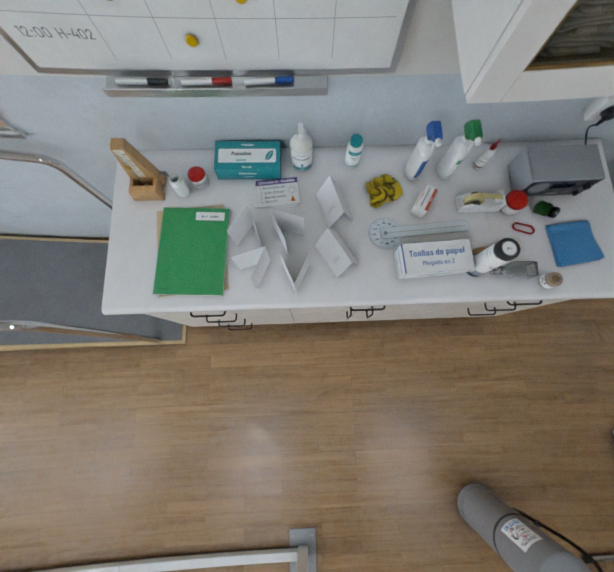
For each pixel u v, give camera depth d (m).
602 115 1.027
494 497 1.608
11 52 0.818
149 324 1.877
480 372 1.897
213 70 0.849
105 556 1.667
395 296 1.069
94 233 1.902
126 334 1.518
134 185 1.093
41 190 1.428
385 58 0.832
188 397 1.838
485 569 1.682
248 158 1.106
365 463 1.778
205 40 0.771
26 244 1.837
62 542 1.678
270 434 1.803
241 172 1.111
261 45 0.786
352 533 1.703
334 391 1.859
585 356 1.929
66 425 1.796
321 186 1.153
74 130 1.073
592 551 1.712
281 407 1.835
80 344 1.785
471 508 1.619
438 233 1.119
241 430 1.805
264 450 1.784
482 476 1.774
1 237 1.824
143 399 1.832
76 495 1.723
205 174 1.103
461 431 1.823
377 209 1.137
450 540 1.705
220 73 0.858
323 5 0.705
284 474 1.759
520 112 1.065
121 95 0.856
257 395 1.847
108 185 1.400
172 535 1.689
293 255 1.094
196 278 1.058
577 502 1.758
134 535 1.687
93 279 1.868
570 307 1.993
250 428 1.808
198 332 1.920
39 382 1.844
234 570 1.659
